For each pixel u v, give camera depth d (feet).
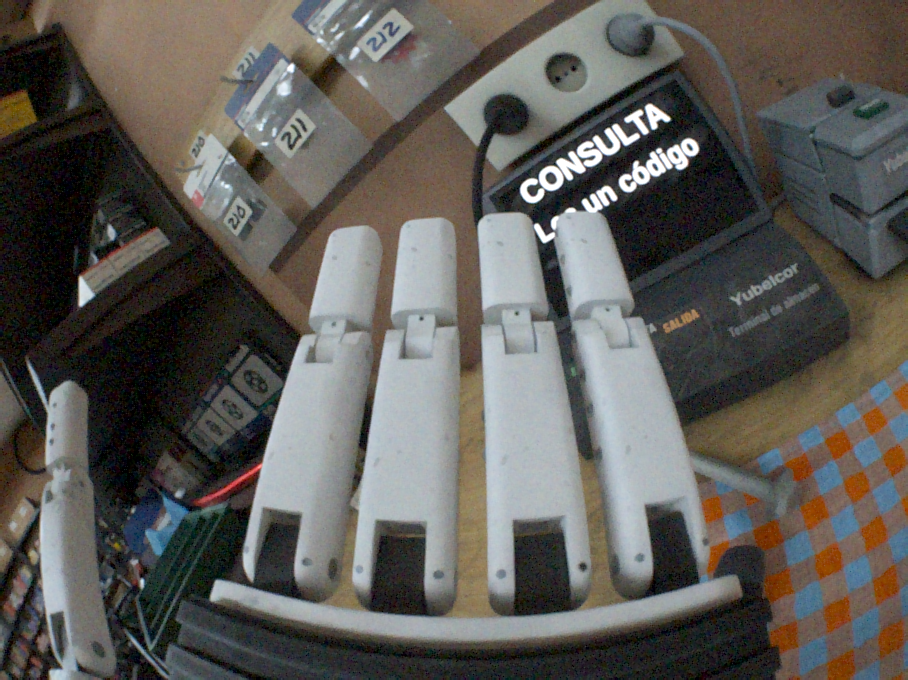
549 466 0.173
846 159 0.370
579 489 0.166
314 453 0.190
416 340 0.244
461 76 1.023
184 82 1.107
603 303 0.245
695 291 0.763
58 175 1.143
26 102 0.670
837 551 0.271
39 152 0.850
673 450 0.168
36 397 2.241
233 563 1.157
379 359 1.839
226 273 1.630
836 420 0.414
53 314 1.982
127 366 1.729
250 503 1.575
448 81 1.041
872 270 0.438
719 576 0.371
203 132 1.200
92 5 0.675
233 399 2.247
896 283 0.387
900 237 0.315
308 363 0.233
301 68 1.011
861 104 0.298
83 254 1.931
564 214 0.285
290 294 1.715
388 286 1.576
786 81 0.679
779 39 0.586
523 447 0.182
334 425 0.203
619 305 0.247
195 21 0.911
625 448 0.173
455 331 0.246
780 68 0.659
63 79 0.989
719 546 0.465
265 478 0.181
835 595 0.222
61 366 0.863
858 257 0.488
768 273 0.618
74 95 1.088
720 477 0.531
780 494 0.385
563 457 0.175
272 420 2.264
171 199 1.461
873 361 0.391
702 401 0.660
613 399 0.193
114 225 1.317
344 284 0.270
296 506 0.169
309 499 0.172
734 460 0.565
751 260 0.672
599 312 0.245
